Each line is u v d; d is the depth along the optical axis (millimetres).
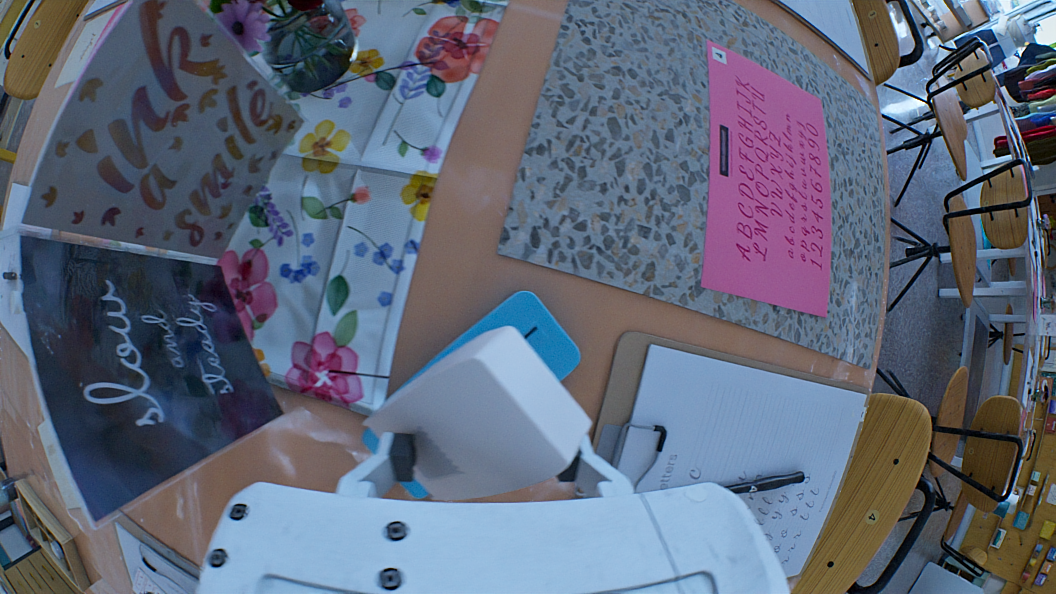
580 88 256
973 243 686
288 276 236
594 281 259
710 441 265
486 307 252
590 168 257
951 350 1305
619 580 91
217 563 73
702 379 263
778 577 77
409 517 109
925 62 1341
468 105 249
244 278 232
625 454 257
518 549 101
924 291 1241
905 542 254
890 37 296
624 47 259
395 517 108
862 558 280
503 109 251
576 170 256
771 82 275
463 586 88
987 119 1246
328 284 239
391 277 243
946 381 1302
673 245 264
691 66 266
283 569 81
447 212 248
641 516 113
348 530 100
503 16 250
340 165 239
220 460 231
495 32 250
